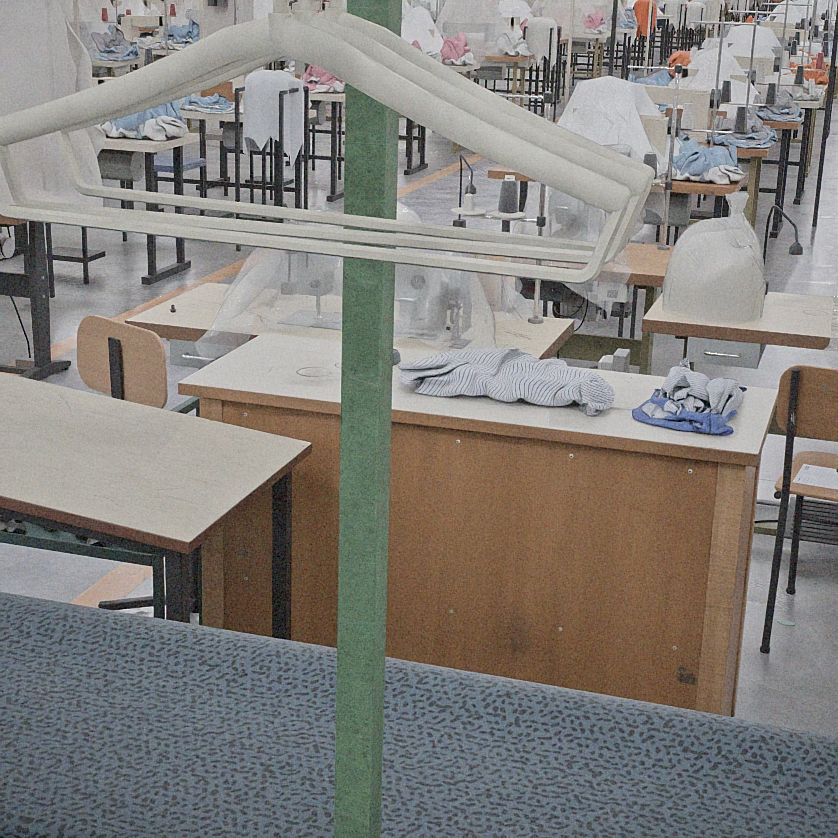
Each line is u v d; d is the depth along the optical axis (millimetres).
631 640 2908
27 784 1926
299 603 3112
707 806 1930
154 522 2462
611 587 2889
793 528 4428
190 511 2520
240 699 2159
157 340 3655
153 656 2267
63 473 2610
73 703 2137
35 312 6280
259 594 3135
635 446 2776
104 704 2137
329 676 2214
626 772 2000
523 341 4240
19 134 926
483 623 2995
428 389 2992
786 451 3981
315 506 3037
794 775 1998
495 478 2900
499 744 2059
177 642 2302
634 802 1933
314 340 3379
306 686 2192
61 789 1917
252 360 3204
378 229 962
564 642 2952
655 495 2810
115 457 2707
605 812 1909
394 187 1042
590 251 887
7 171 964
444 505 2949
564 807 1917
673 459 2780
